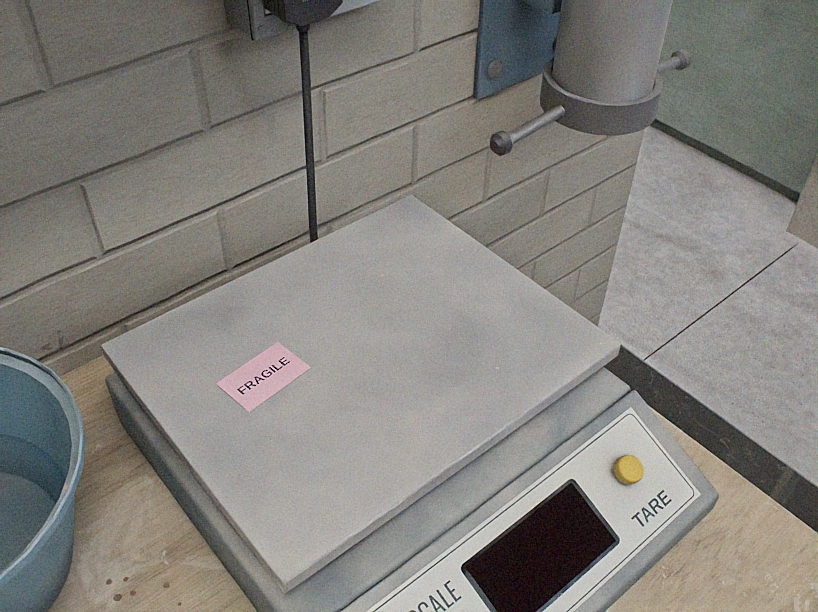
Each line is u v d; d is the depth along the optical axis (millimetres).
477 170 926
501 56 832
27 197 581
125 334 576
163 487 609
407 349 571
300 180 753
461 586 491
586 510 537
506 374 555
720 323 1899
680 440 649
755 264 2061
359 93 742
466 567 497
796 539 583
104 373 691
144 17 566
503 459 546
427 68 782
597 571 519
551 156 1012
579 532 528
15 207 579
